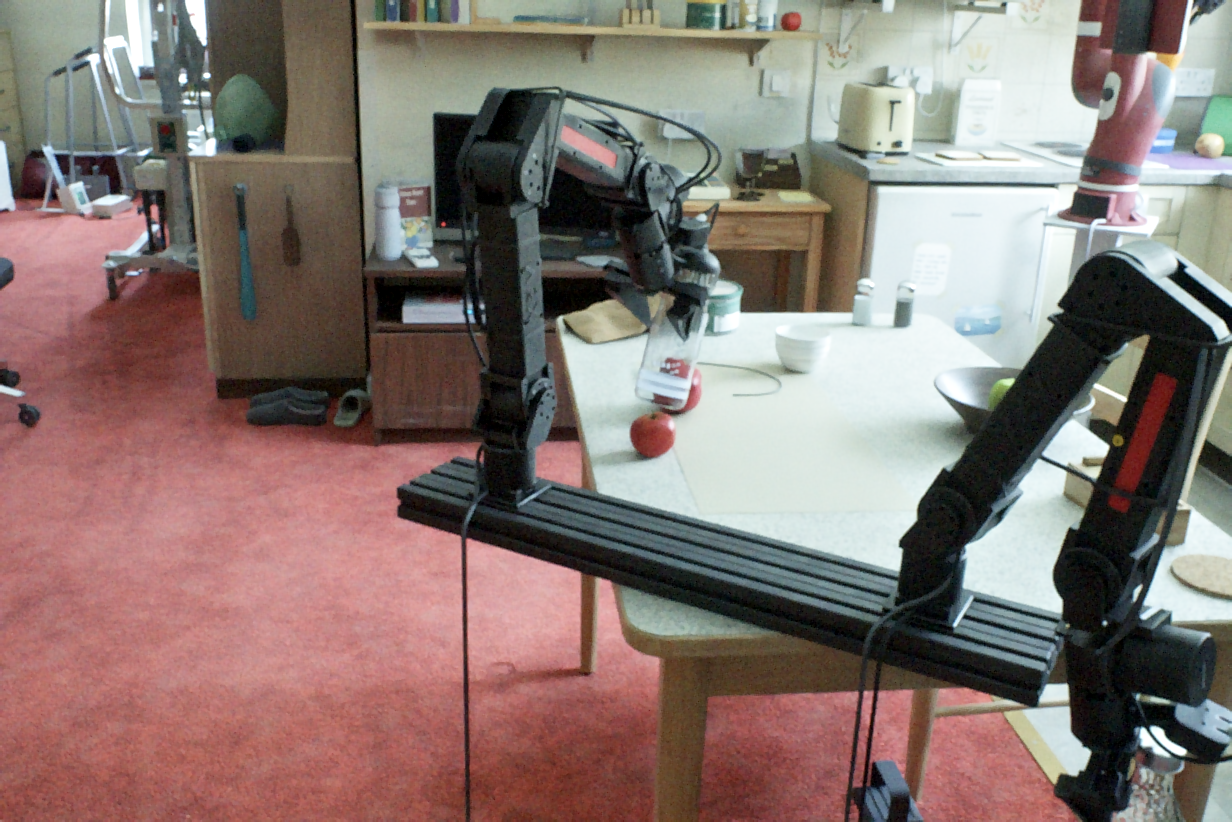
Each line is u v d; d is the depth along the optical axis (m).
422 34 3.592
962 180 3.302
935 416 1.797
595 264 3.490
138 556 2.890
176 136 5.091
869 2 3.466
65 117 7.478
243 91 3.754
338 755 2.180
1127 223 2.854
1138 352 3.553
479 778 2.128
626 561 1.256
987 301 3.416
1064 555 1.019
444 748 2.208
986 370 1.823
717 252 3.929
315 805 2.047
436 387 3.531
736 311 2.183
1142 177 3.352
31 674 2.399
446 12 3.589
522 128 1.232
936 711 2.055
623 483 1.526
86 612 2.634
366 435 3.684
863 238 3.393
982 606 1.165
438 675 2.437
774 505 1.474
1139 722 1.042
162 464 3.426
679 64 3.711
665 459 1.607
